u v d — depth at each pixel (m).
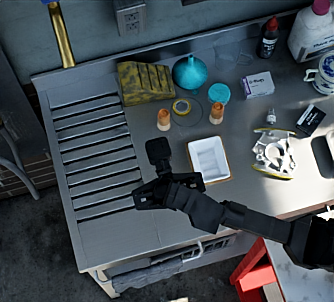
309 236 1.168
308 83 1.651
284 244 1.157
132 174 1.569
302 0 1.621
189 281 2.324
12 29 1.377
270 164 1.575
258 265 2.342
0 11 1.294
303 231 1.153
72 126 1.743
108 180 1.564
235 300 2.298
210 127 1.610
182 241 1.510
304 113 1.591
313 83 1.634
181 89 1.647
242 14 1.603
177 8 1.481
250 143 1.595
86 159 1.710
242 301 2.166
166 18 1.525
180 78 1.632
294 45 1.630
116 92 1.655
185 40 1.608
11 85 1.558
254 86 1.616
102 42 1.542
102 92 1.646
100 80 1.658
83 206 1.545
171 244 1.507
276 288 2.066
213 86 1.615
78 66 1.584
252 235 2.179
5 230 2.394
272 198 1.545
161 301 2.299
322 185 1.555
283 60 1.674
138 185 1.559
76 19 1.410
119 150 1.718
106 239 1.512
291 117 1.618
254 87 1.615
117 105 1.634
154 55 1.638
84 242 1.510
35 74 1.587
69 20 1.406
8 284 2.323
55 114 1.626
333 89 1.607
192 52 1.684
